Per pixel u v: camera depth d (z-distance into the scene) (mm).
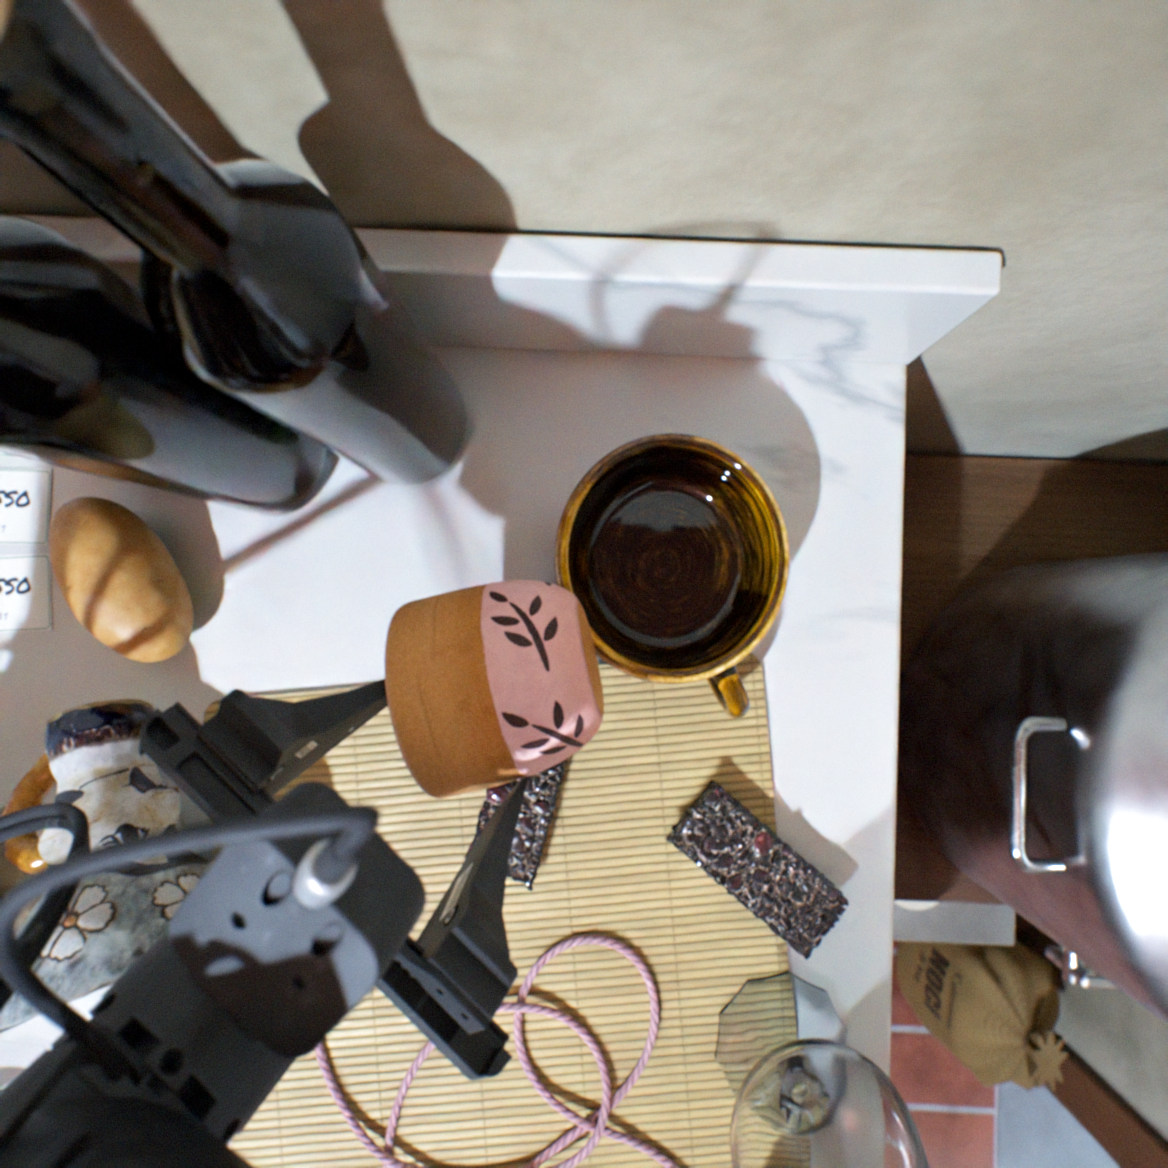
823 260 329
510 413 428
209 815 246
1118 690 442
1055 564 664
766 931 413
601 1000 413
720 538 415
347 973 158
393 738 418
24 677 424
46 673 424
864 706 421
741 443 427
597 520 413
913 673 708
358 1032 413
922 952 1204
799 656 422
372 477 427
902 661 740
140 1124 163
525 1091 411
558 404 428
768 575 391
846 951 416
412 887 174
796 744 420
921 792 680
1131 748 429
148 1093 179
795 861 399
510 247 330
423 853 416
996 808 542
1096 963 489
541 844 402
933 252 329
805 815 419
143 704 400
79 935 318
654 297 347
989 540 743
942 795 632
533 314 374
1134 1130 950
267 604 425
